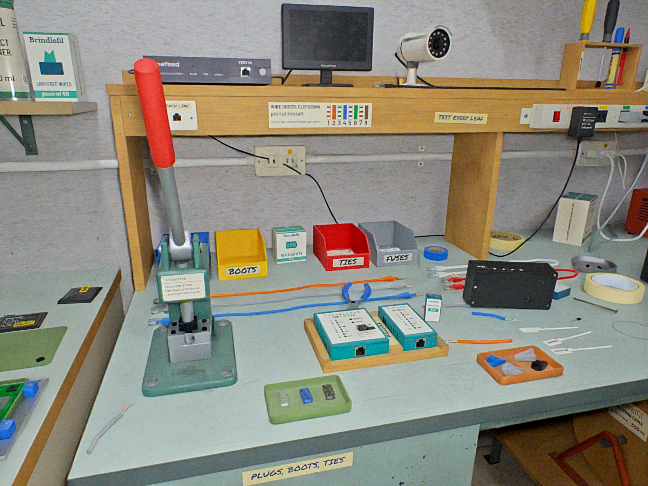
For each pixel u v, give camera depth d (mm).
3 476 465
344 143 1090
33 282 951
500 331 725
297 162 1048
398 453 547
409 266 1004
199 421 517
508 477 1410
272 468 506
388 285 900
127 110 755
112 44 908
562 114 925
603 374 613
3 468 475
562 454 1276
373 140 1106
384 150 1121
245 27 958
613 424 1159
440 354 648
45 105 743
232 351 639
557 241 1185
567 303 827
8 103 729
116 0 887
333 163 1099
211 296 836
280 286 891
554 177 1270
